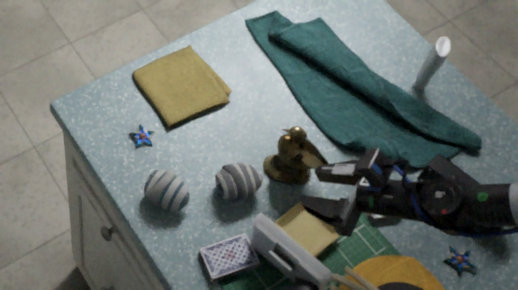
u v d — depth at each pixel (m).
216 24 1.641
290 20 1.651
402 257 1.344
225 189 1.367
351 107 1.524
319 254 1.353
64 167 2.437
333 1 1.683
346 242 1.366
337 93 1.542
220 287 1.318
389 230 1.384
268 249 1.278
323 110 1.516
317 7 1.672
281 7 1.671
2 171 2.425
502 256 1.363
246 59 1.590
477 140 1.468
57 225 2.326
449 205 1.090
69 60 2.674
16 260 2.263
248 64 1.583
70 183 1.711
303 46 1.576
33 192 2.386
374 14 1.664
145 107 1.519
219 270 1.316
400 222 1.393
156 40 2.730
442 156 1.403
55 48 2.702
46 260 2.264
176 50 1.600
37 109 2.558
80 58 2.679
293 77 1.560
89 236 1.794
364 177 1.150
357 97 1.538
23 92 2.595
